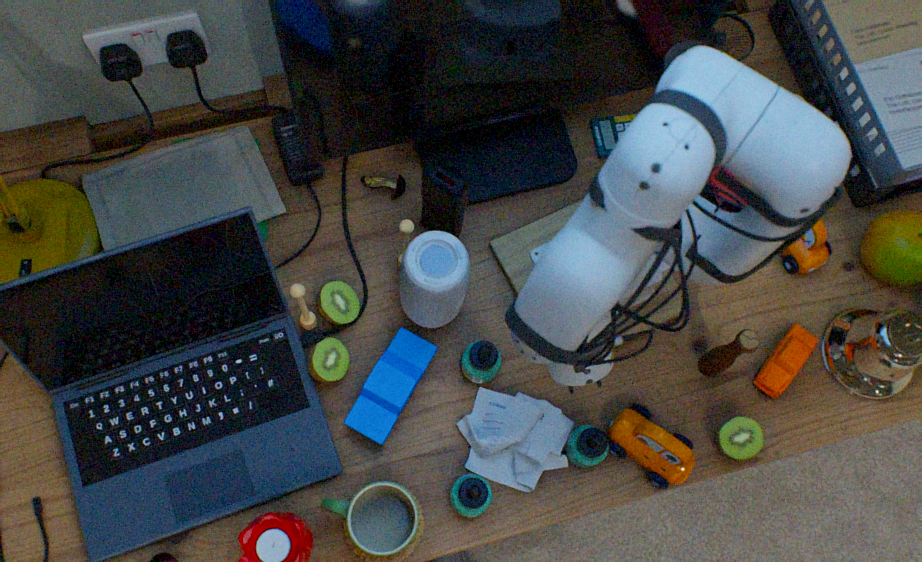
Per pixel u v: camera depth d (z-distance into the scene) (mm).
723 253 840
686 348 1140
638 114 697
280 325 1108
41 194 1140
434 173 1020
